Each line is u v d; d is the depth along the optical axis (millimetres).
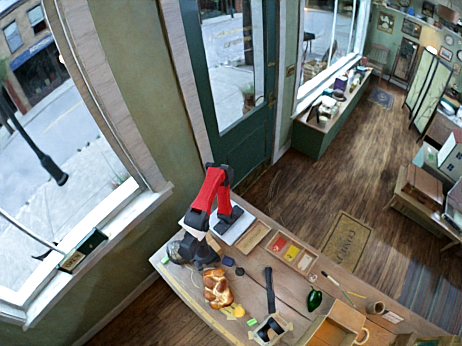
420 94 2530
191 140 1236
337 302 681
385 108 3297
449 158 1316
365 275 1543
